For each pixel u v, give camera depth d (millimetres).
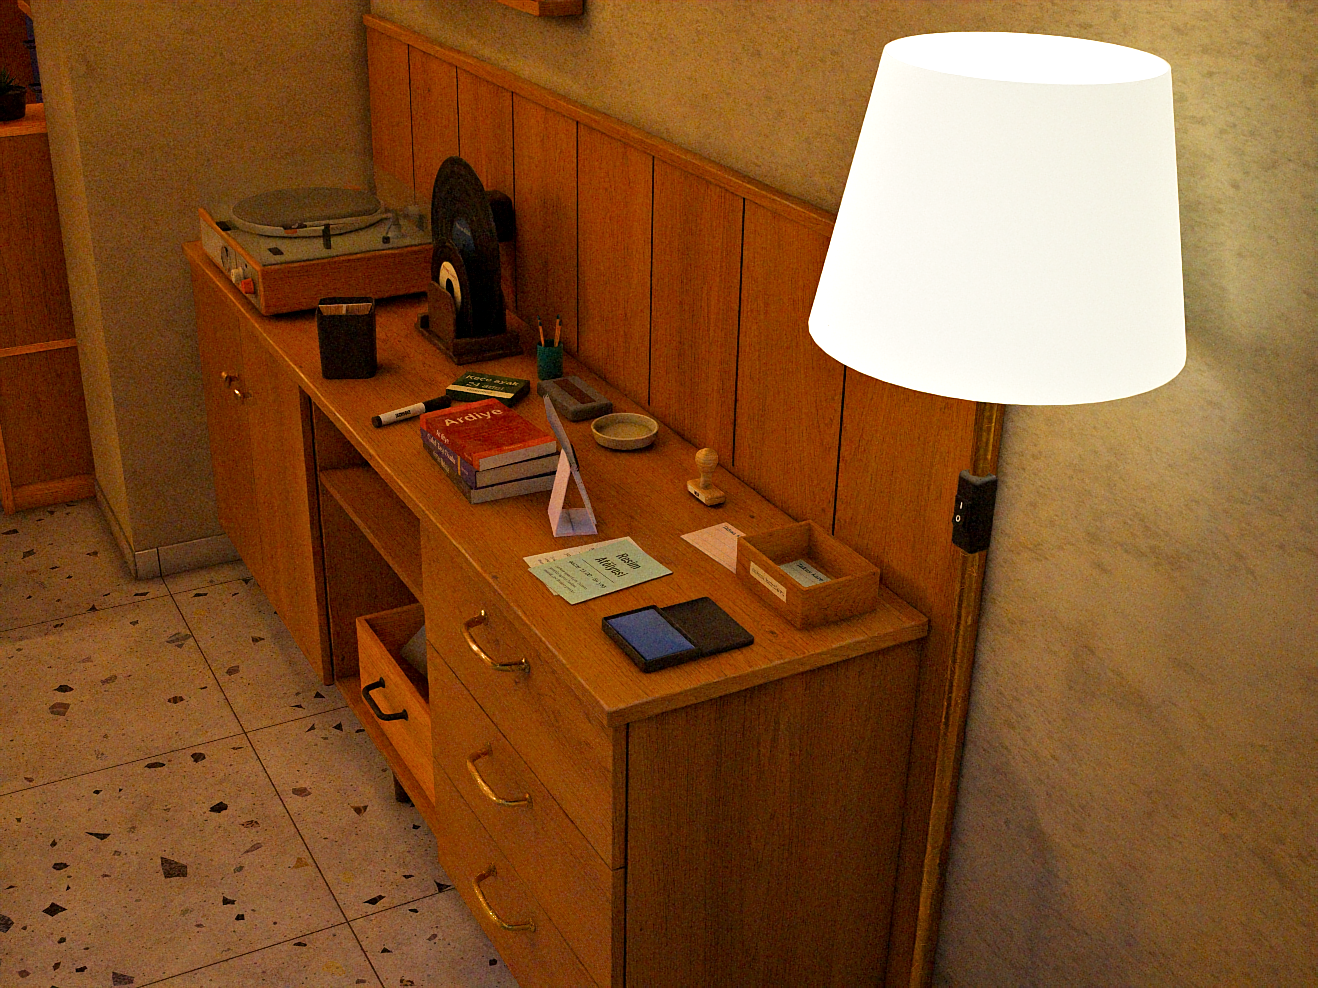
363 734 3007
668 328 2339
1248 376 1417
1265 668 1466
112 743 2960
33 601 3433
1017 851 1865
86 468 3861
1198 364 1468
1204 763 1561
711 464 2138
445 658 2212
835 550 1952
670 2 2192
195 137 3209
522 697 1965
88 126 3098
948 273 1280
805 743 1885
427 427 2231
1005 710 1833
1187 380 1484
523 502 2152
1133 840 1678
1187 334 1472
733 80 2087
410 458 2274
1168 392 1508
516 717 1999
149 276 3276
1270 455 1412
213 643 3292
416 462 2262
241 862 2657
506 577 1961
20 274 3603
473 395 2458
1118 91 1237
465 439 2168
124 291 3262
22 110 3544
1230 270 1411
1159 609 1577
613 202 2417
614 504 2152
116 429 3379
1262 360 1399
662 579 1964
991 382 1287
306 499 2737
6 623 3346
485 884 2257
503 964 2451
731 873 1913
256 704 3090
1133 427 1560
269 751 2949
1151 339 1312
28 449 3771
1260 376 1405
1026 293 1266
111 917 2524
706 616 1878
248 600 3458
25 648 3257
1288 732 1456
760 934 1984
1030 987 1893
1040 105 1229
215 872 2632
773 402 2116
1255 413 1418
